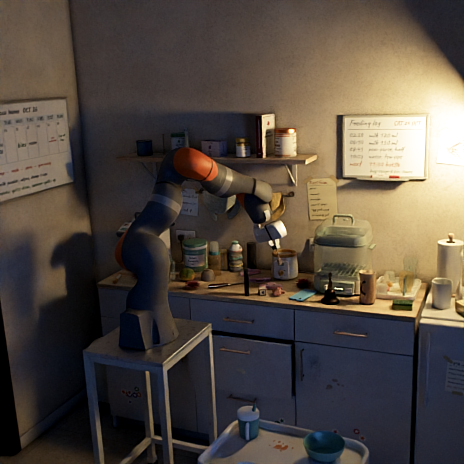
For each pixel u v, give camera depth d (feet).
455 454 8.985
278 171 10.758
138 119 11.566
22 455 10.906
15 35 10.355
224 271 11.251
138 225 8.447
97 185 12.279
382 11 9.487
